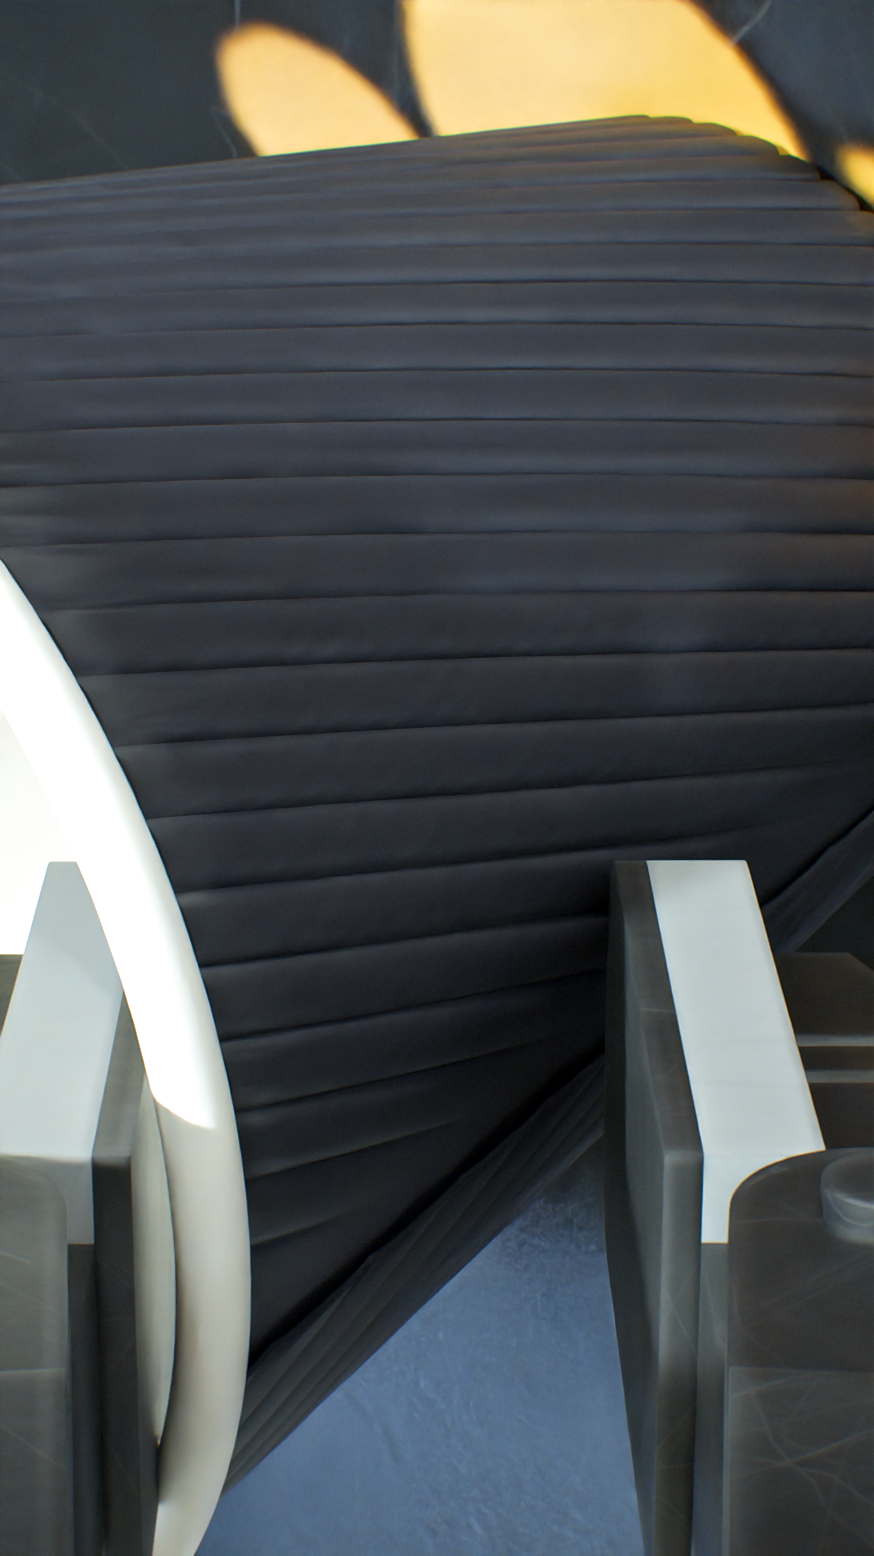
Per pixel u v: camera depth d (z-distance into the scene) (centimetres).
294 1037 15.0
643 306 18.8
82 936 15.9
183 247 17.1
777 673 18.5
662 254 19.3
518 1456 27.7
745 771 18.4
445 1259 17.3
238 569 15.4
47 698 14.0
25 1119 14.0
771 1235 12.8
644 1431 14.8
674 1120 14.0
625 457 17.9
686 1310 13.9
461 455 16.9
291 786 15.1
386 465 16.5
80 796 14.0
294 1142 15.1
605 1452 27.0
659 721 17.6
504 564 16.8
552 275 18.6
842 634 19.2
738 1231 12.8
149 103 25.2
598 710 17.1
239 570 15.4
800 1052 15.6
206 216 17.6
